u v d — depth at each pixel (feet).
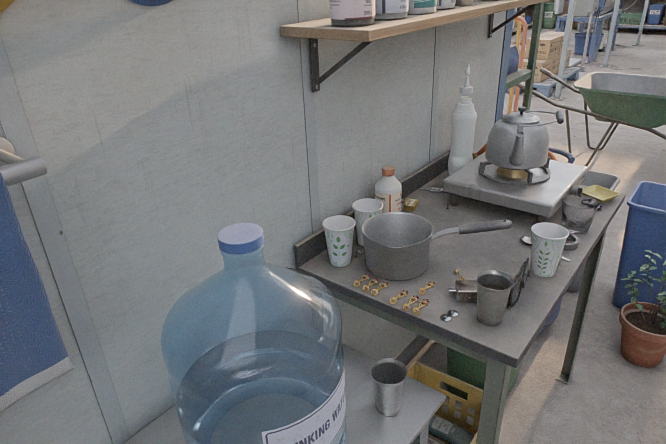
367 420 3.254
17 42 2.154
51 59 2.279
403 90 4.724
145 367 3.171
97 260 2.720
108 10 2.420
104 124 2.554
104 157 2.600
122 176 2.707
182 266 3.194
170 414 3.360
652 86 12.100
